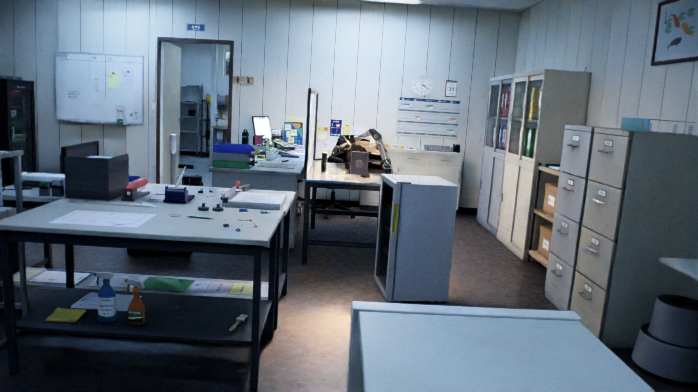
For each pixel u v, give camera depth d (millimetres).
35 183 3295
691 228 3095
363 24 6888
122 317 2668
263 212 2908
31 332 2943
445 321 984
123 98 6983
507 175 5713
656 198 3061
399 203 3679
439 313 1021
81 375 2537
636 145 3007
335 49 6935
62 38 6851
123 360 2715
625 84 4218
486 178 6513
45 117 7017
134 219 2591
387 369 789
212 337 2518
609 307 3169
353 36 6911
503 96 6339
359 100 7050
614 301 3163
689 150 3017
